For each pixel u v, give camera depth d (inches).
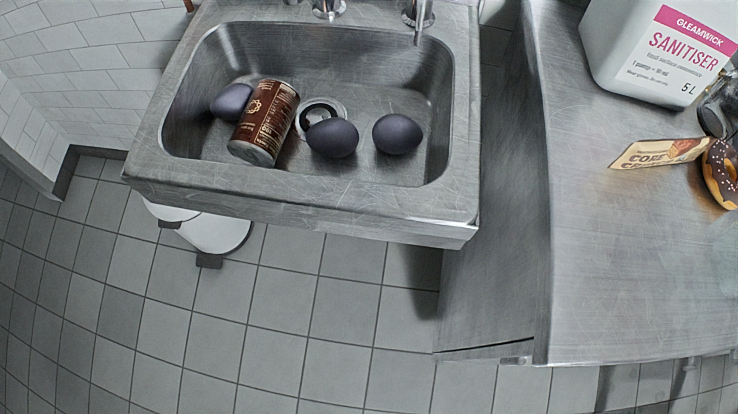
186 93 21.51
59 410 39.58
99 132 47.80
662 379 43.52
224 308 48.17
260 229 52.37
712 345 12.82
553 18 20.03
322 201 17.86
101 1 24.75
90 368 43.24
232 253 51.01
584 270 14.51
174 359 45.11
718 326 13.16
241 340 46.68
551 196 15.79
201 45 22.09
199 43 21.87
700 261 14.52
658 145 14.27
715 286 13.98
